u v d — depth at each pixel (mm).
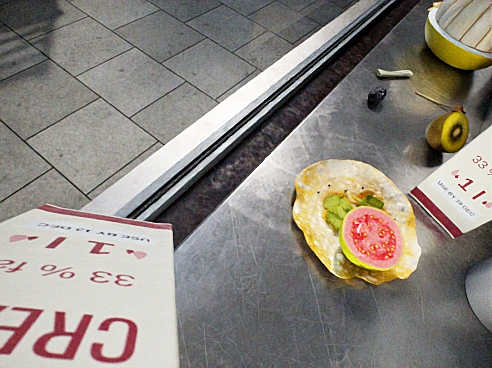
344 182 333
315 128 376
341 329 254
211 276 259
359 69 462
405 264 289
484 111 466
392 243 268
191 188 894
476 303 280
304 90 1223
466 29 454
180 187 844
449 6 470
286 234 293
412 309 275
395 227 277
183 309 241
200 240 274
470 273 299
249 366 228
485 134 256
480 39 451
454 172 293
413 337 261
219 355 228
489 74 531
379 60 486
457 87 488
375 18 1606
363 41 1513
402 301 277
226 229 284
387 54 501
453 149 374
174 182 840
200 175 910
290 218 303
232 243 278
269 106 1079
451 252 315
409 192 345
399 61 496
